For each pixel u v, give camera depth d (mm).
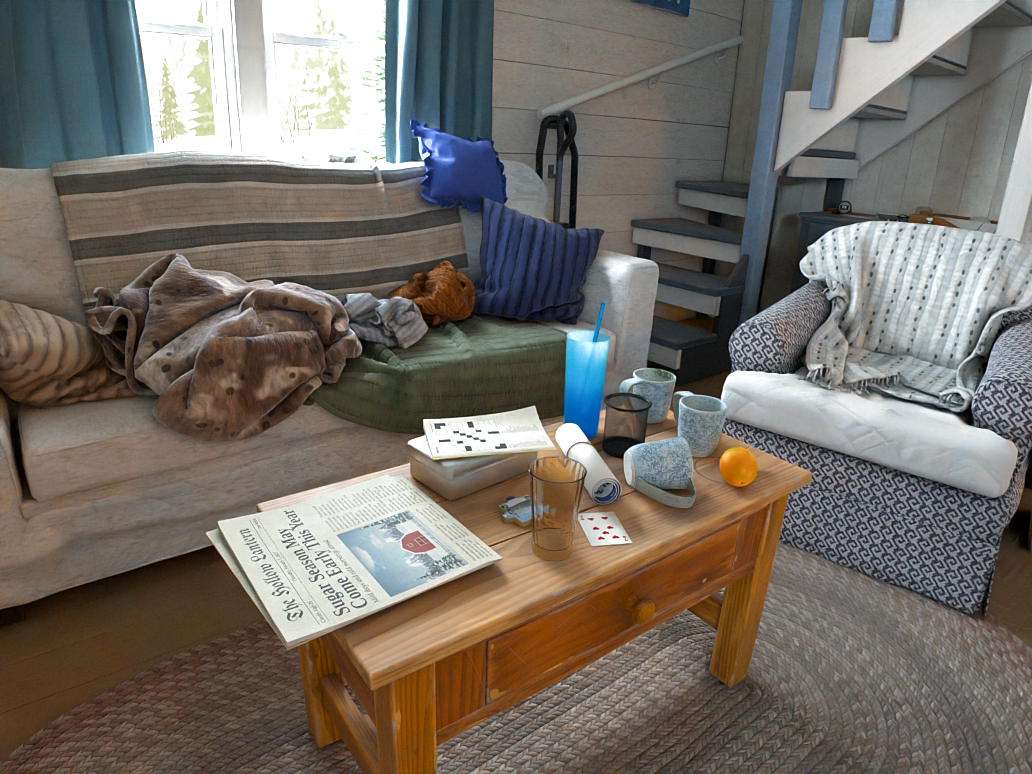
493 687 874
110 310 1528
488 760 1160
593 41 3125
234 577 1623
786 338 1841
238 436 1530
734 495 1109
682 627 1508
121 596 1529
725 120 3907
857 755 1181
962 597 1566
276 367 1548
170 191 1857
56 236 1718
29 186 1668
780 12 2737
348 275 2237
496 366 2000
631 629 1036
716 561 1130
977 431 1505
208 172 1914
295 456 1695
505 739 1202
